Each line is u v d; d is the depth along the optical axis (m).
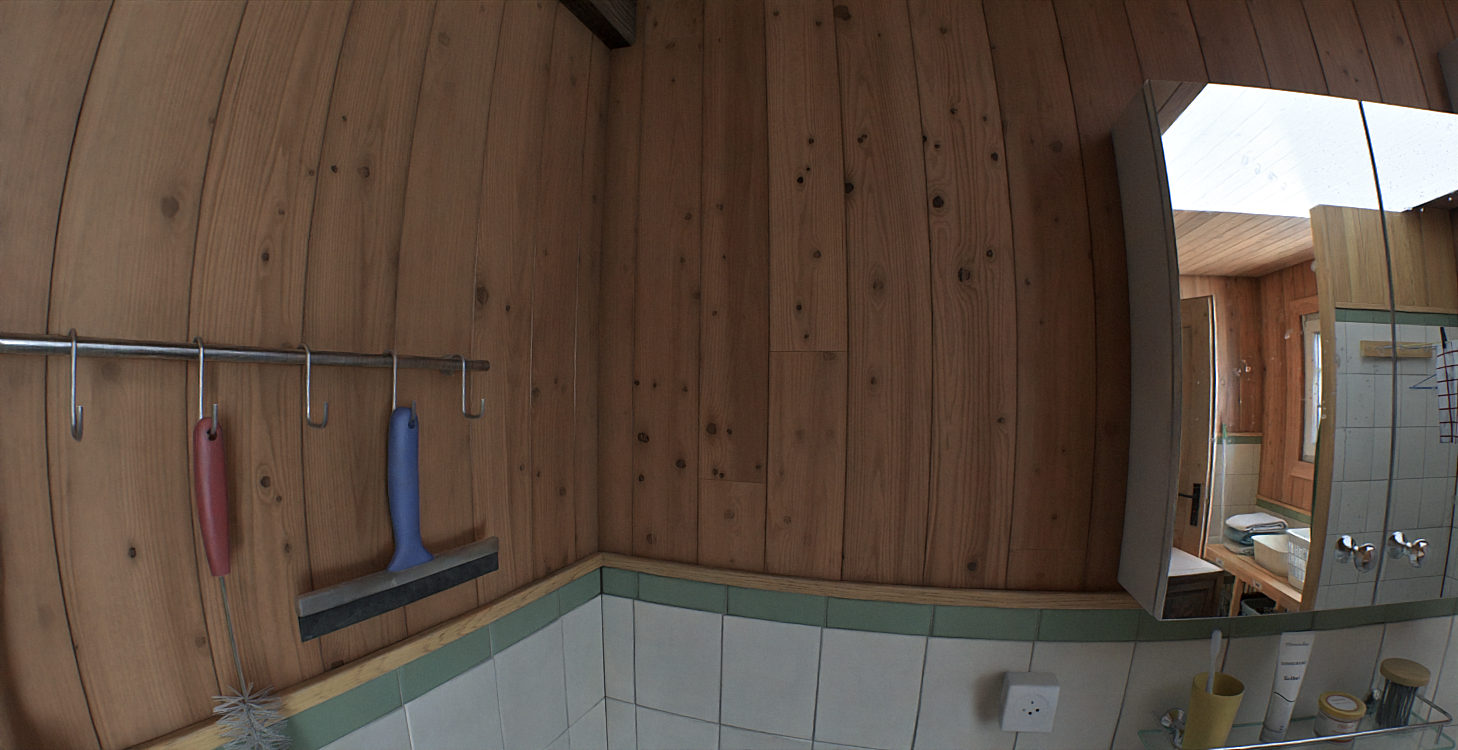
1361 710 0.381
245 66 0.342
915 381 0.734
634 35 0.892
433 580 0.498
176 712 0.284
